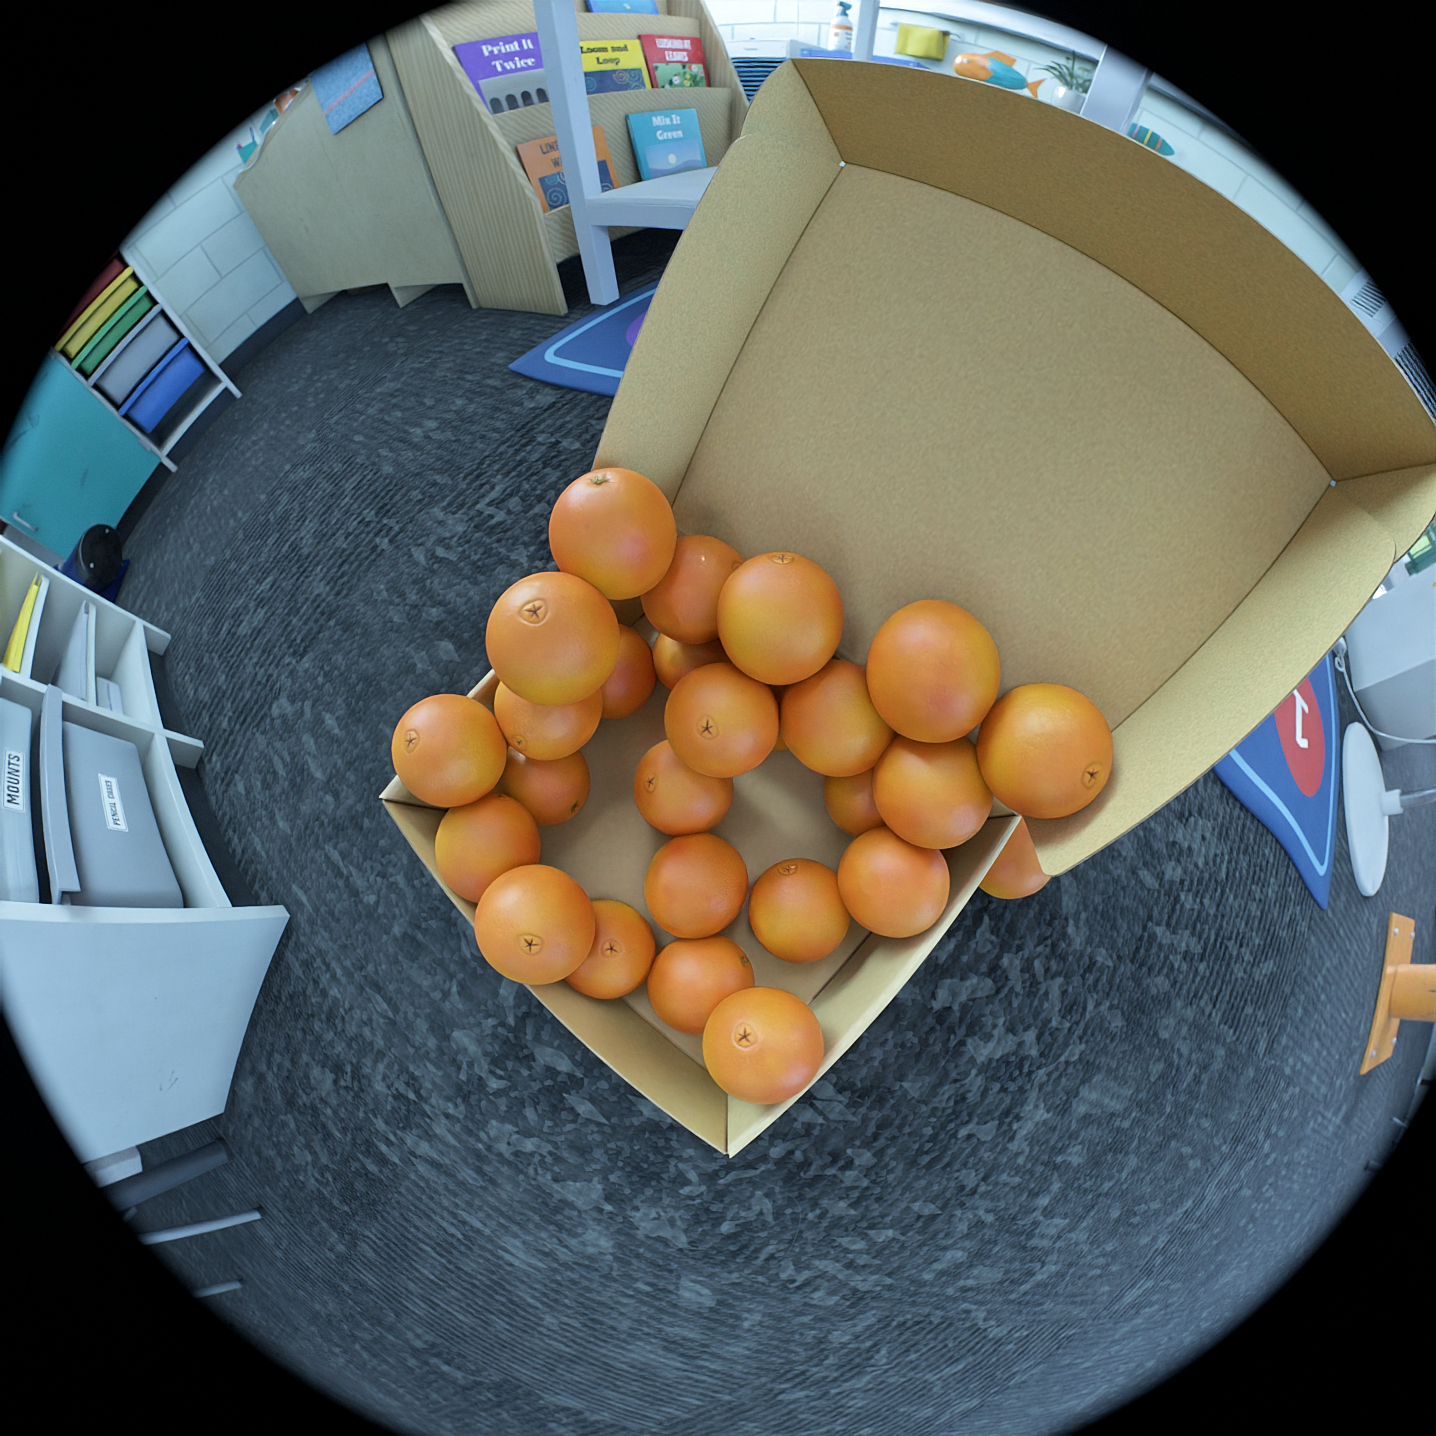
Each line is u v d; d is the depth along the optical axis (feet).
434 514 1.491
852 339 0.653
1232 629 0.470
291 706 1.273
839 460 0.788
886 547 0.821
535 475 1.529
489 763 0.828
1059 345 0.471
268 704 1.275
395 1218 0.761
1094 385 0.474
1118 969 1.061
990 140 0.223
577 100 0.644
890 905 0.816
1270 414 0.290
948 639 0.643
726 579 0.862
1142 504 0.520
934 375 0.616
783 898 0.927
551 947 0.703
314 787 1.195
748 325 0.718
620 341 1.763
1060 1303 0.594
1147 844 1.170
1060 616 0.690
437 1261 0.714
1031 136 0.176
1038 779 0.610
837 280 0.598
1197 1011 0.984
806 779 1.226
